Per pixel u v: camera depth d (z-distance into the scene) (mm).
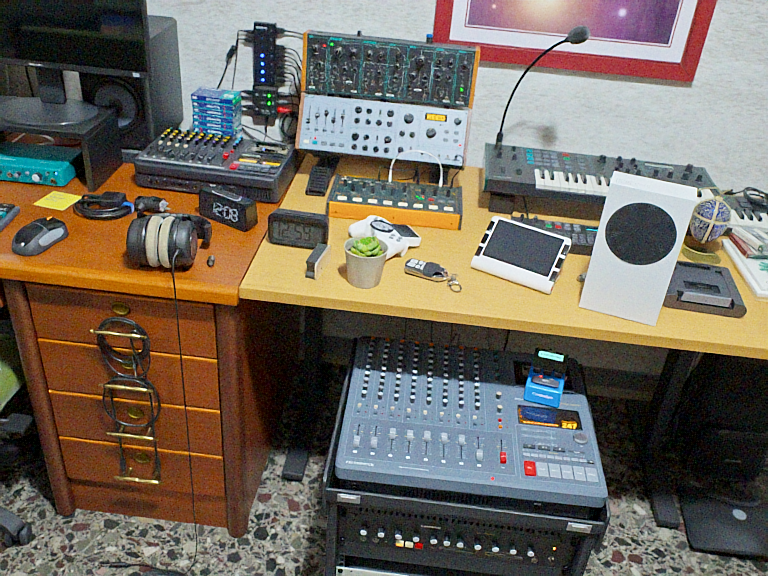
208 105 1915
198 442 1726
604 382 2489
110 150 1834
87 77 1823
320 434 2207
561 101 2018
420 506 1434
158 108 1899
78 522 1876
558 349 2451
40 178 1760
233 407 1640
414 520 1505
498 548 1508
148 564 1789
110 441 1759
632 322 1474
